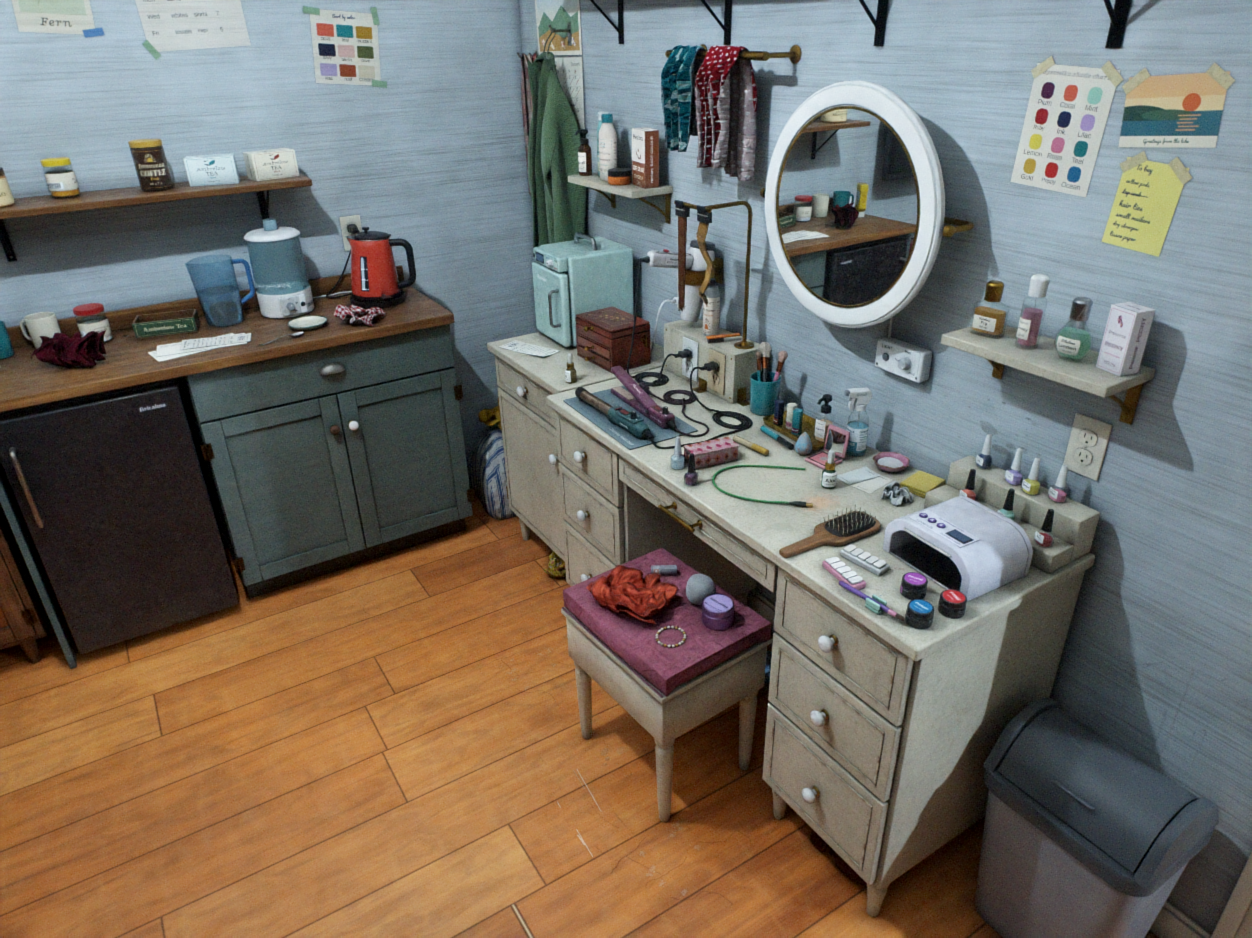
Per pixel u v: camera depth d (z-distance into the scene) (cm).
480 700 237.0
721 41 212.9
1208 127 128.1
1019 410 168.7
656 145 238.7
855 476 189.4
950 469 175.9
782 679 175.0
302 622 270.1
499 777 212.5
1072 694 175.8
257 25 255.1
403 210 299.6
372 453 278.8
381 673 247.9
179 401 238.5
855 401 193.5
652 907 180.4
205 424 246.2
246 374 246.9
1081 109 143.1
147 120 249.5
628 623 191.8
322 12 262.8
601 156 253.6
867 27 175.0
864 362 200.6
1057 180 149.8
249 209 273.1
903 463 193.0
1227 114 125.7
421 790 209.4
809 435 208.0
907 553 161.1
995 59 153.6
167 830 200.5
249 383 248.4
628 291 269.6
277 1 255.5
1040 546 156.0
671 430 212.3
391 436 280.1
